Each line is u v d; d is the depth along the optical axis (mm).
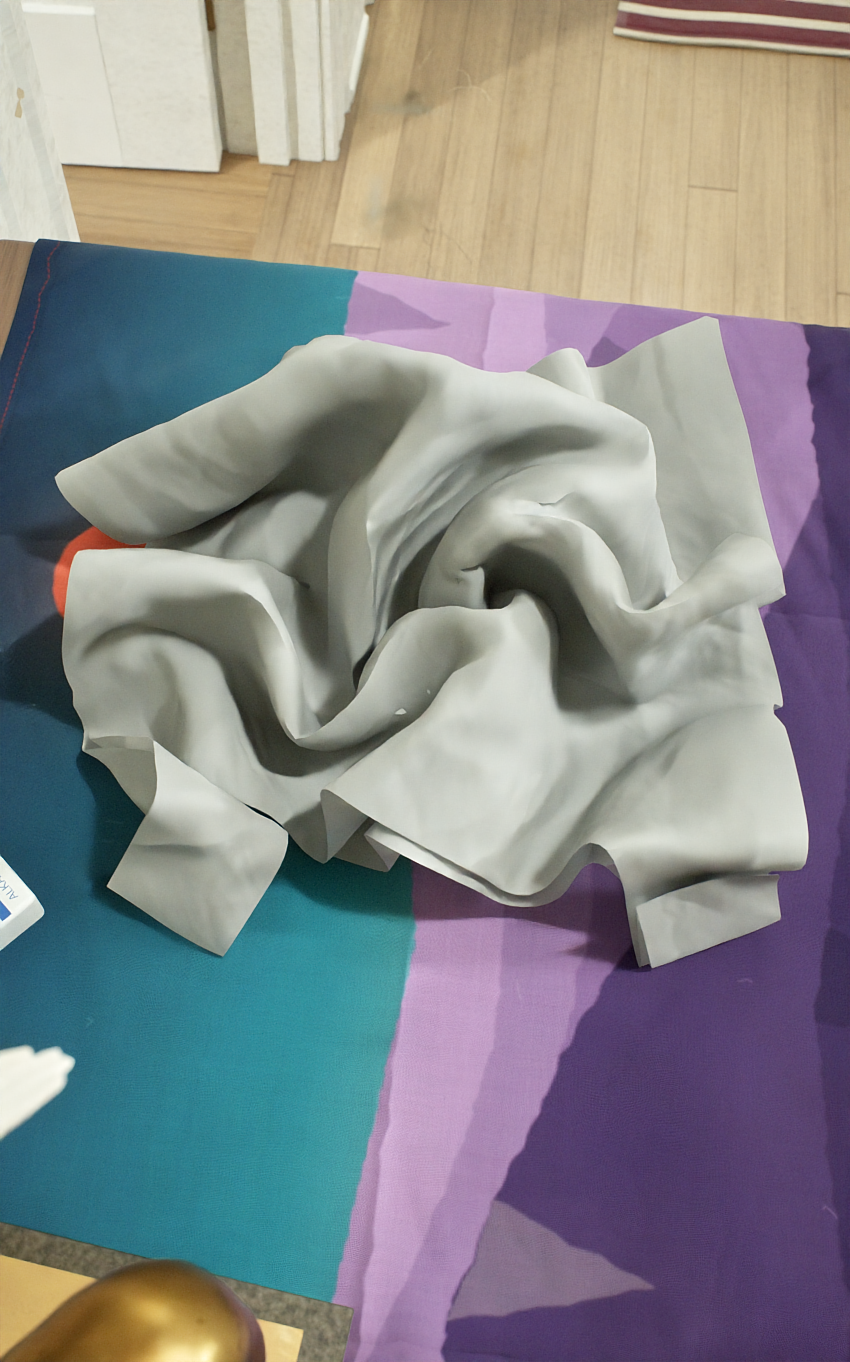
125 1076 445
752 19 1832
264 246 1654
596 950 467
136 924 467
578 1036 455
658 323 584
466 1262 423
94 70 1570
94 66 1566
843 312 1631
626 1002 460
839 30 1827
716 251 1668
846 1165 439
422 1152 437
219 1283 235
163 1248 423
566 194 1702
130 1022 453
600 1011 458
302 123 1667
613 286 1640
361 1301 418
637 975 464
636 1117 444
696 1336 407
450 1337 406
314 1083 446
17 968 459
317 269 591
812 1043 455
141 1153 435
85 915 468
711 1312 412
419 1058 450
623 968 465
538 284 1638
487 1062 450
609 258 1659
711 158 1734
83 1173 432
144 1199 429
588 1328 409
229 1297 232
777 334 582
